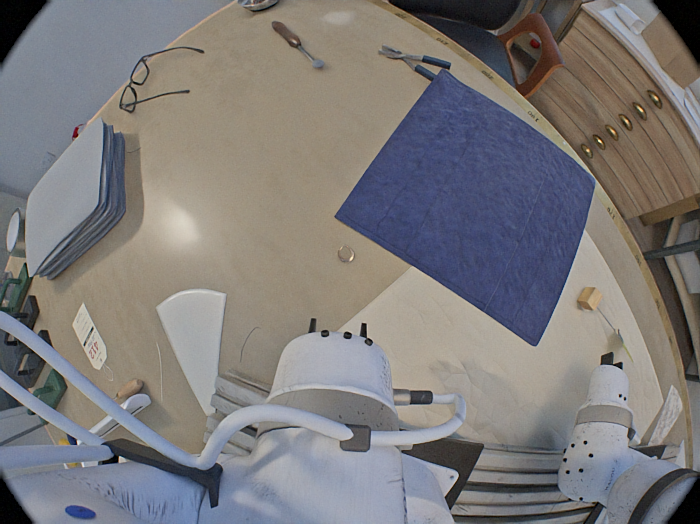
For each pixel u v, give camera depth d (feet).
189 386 1.024
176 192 1.125
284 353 0.556
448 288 1.007
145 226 1.117
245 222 1.088
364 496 0.264
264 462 0.313
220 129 1.151
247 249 1.075
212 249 1.083
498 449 0.883
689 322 2.777
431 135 1.081
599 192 1.029
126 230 1.122
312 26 1.213
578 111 3.196
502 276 0.999
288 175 1.102
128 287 1.088
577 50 2.354
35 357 1.010
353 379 0.469
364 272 1.043
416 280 1.027
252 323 1.041
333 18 1.216
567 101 3.253
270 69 1.182
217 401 0.883
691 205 2.355
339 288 1.041
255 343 1.032
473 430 0.947
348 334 0.556
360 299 1.033
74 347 1.073
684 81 1.301
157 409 1.017
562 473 0.624
